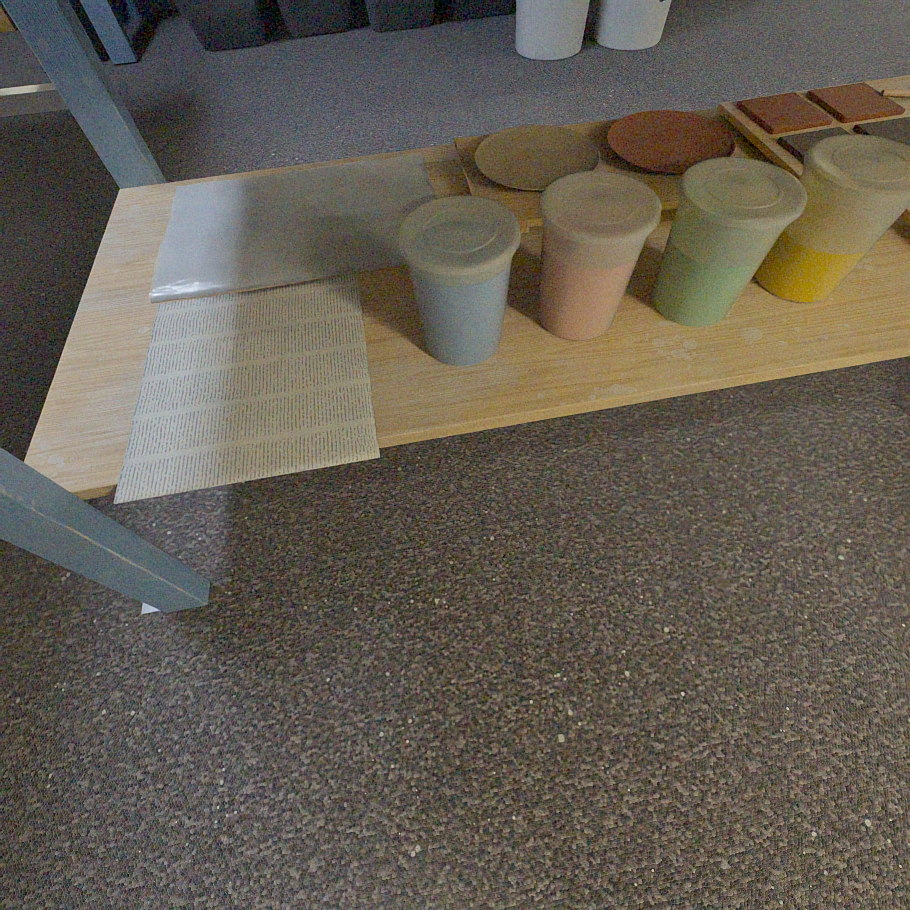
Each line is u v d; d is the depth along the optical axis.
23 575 0.763
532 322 0.594
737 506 0.775
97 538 0.515
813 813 0.565
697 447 0.837
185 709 0.651
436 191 0.758
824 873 0.536
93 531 0.511
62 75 0.671
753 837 0.555
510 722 0.627
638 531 0.759
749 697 0.631
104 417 0.542
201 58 1.856
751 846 0.551
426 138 1.452
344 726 0.632
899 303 0.585
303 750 0.620
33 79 1.815
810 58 1.635
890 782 0.577
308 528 0.785
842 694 0.628
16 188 1.396
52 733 0.642
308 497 0.816
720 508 0.774
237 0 1.694
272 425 0.523
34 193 1.377
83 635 0.709
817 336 0.562
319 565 0.751
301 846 0.568
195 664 0.681
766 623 0.679
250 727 0.636
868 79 1.536
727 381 0.539
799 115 0.773
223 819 0.585
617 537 0.755
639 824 0.566
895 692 0.627
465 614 0.702
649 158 0.723
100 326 0.623
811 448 0.826
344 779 0.601
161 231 0.731
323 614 0.711
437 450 0.856
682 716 0.623
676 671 0.651
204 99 1.661
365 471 0.839
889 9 1.832
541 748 0.610
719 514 0.769
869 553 0.725
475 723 0.628
